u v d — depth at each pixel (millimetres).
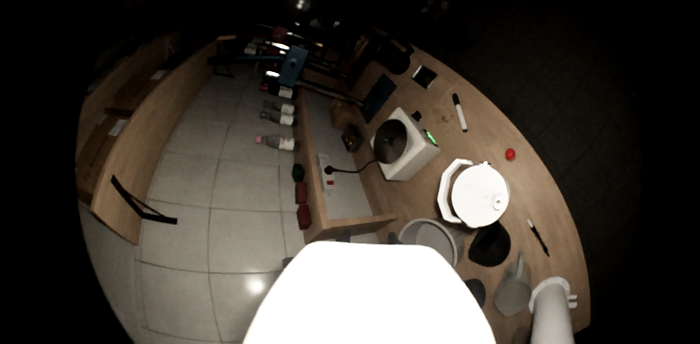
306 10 2178
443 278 66
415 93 591
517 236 270
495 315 240
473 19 1012
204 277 255
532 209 251
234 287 294
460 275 371
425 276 69
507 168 320
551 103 584
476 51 1054
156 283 131
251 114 710
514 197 297
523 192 278
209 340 143
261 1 1701
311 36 1227
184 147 404
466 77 1163
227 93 685
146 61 236
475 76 1092
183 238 270
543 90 624
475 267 342
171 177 323
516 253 261
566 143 508
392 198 636
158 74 232
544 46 518
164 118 300
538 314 107
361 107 809
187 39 679
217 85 668
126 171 125
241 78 823
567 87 443
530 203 258
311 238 446
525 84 741
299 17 1528
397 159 464
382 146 513
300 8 2107
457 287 57
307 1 2032
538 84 650
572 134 462
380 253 98
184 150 399
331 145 854
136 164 170
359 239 641
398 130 468
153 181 263
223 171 475
